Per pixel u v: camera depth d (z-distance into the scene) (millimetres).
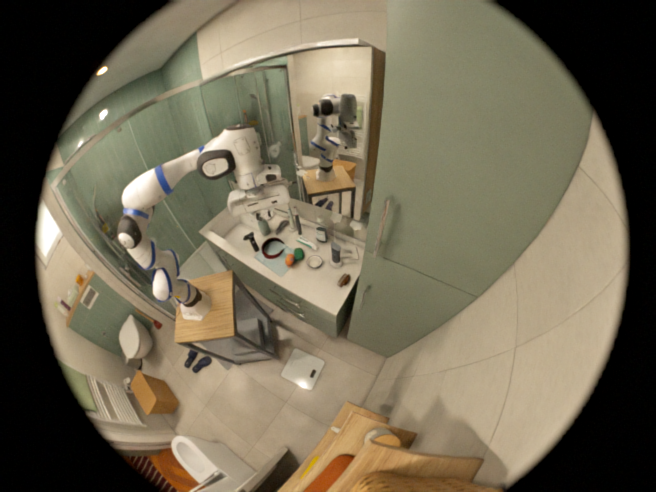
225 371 1395
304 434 1072
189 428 905
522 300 257
